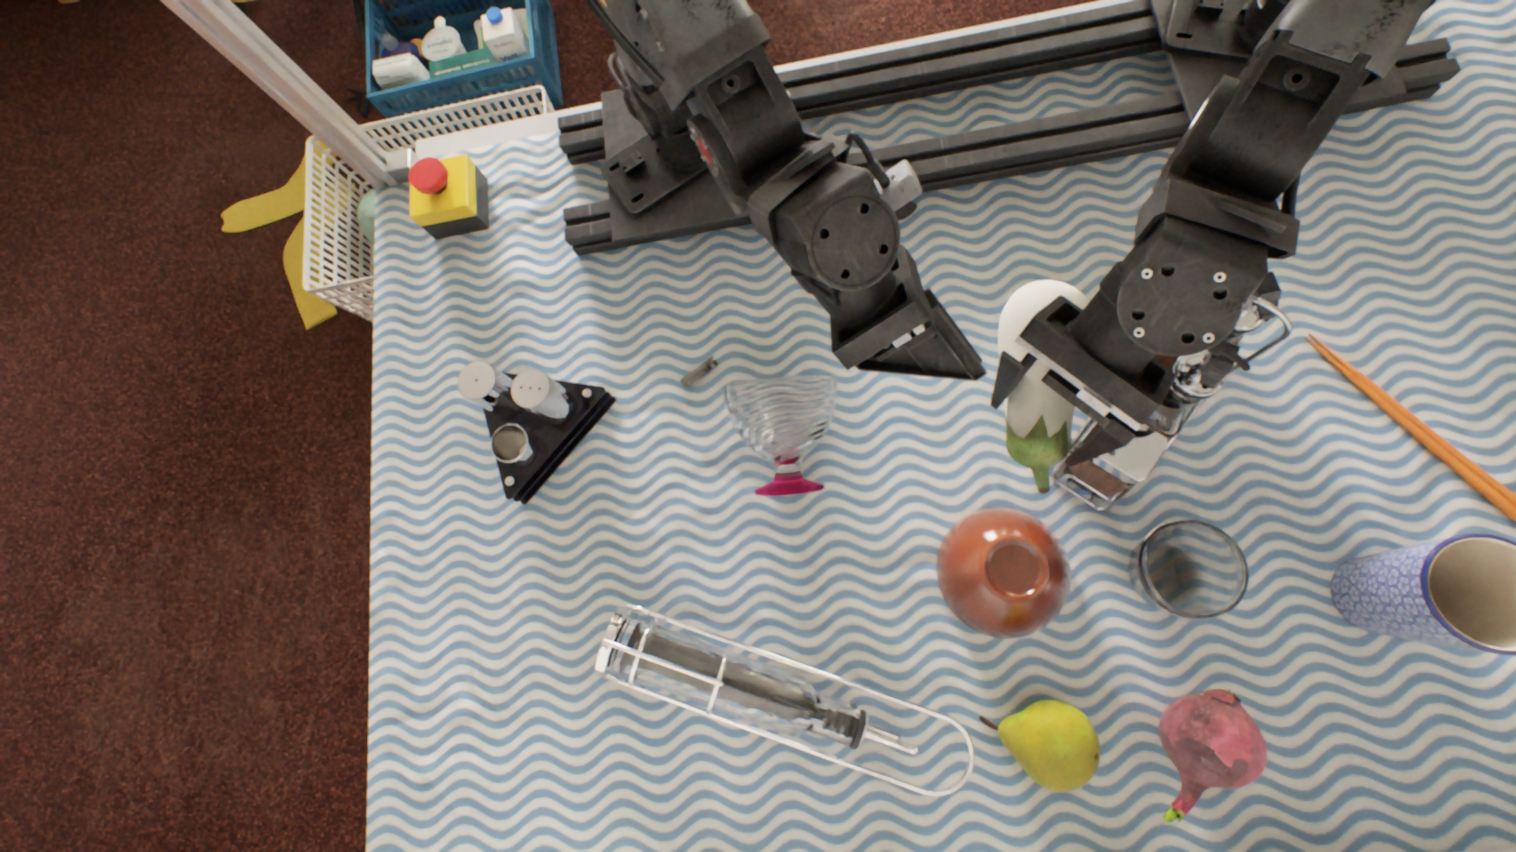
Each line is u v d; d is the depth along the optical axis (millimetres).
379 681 761
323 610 1604
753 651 660
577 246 842
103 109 2060
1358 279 733
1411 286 725
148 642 1639
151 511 1721
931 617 706
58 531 1740
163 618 1649
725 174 498
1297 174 416
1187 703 617
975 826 656
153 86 2059
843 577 726
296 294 1813
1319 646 657
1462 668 639
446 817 718
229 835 1508
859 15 1810
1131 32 792
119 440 1782
